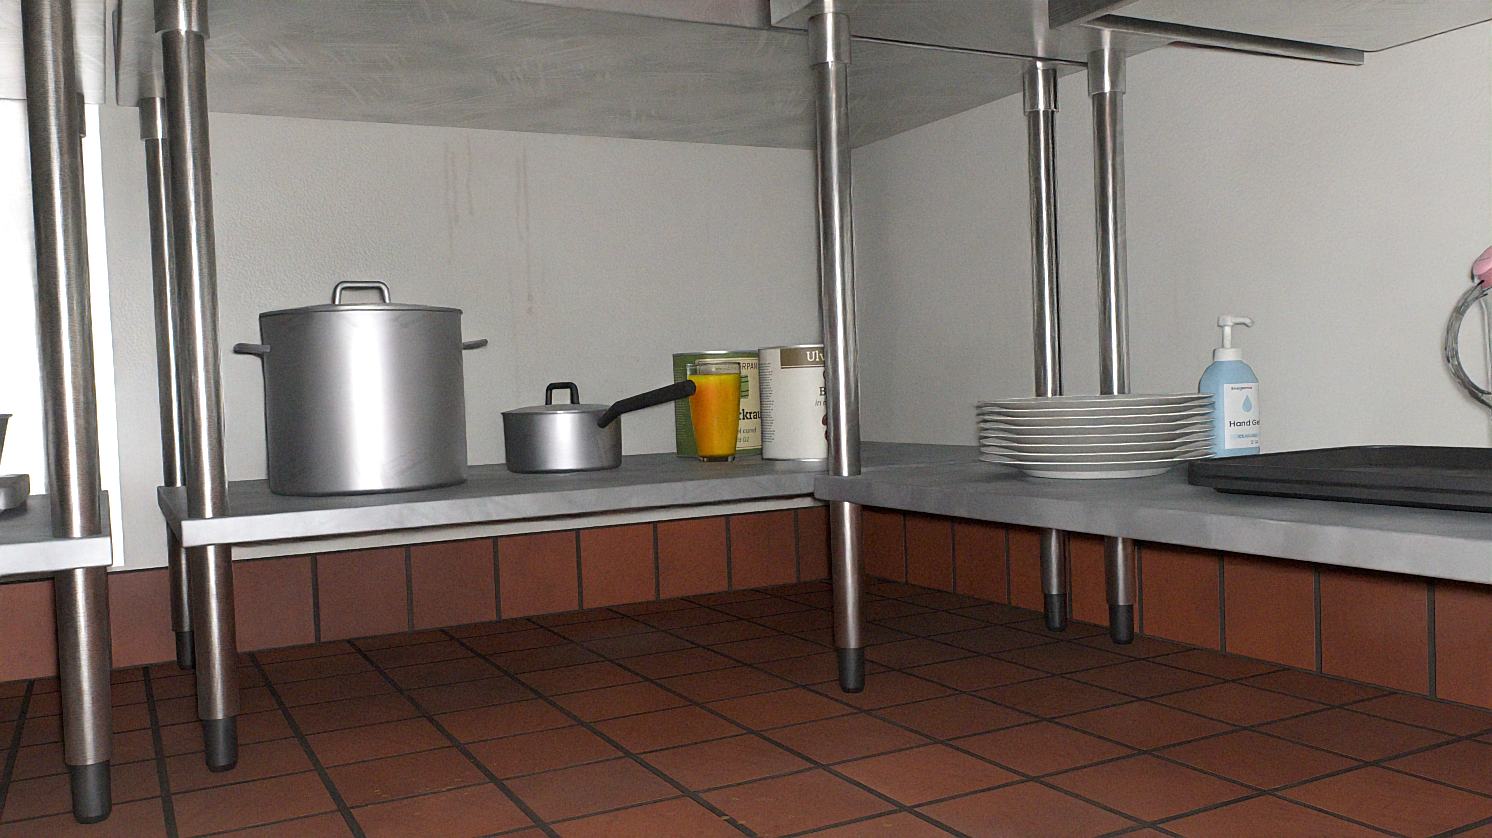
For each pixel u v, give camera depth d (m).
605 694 1.615
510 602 2.163
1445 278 1.404
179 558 1.848
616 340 2.255
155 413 1.901
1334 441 1.541
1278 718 1.390
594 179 2.230
